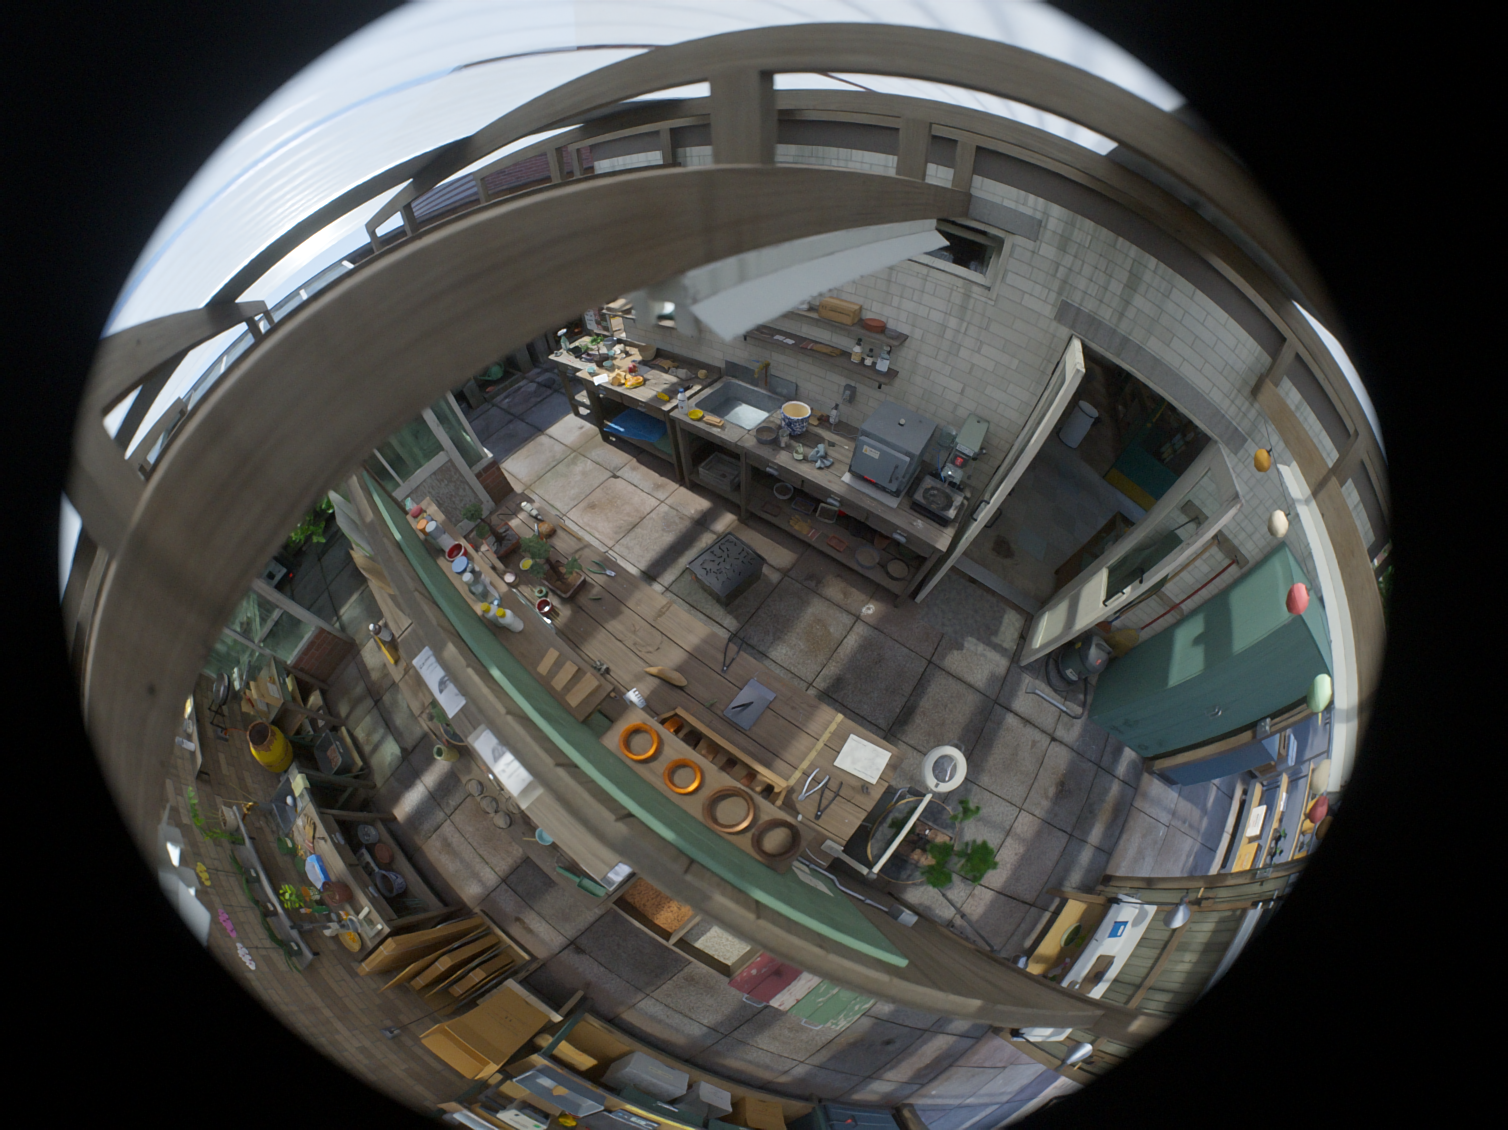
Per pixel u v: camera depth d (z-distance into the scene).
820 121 1.063
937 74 0.130
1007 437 1.907
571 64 0.200
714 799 0.905
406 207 0.821
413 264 0.179
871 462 2.052
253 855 0.553
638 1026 1.136
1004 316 1.422
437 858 1.753
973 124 0.423
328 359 0.169
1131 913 0.712
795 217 0.464
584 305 0.332
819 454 2.374
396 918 0.995
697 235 0.371
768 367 2.699
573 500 3.430
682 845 0.599
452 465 2.796
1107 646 1.963
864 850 1.850
